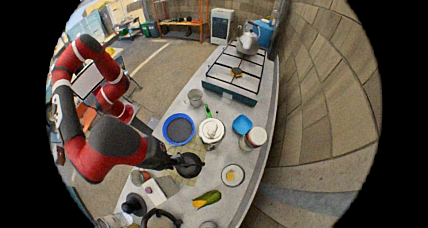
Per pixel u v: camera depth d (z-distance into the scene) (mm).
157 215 279
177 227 285
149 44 2813
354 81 170
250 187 395
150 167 228
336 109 262
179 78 1991
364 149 83
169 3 2218
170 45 2687
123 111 690
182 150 516
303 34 678
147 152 213
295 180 344
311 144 361
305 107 518
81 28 1994
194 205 345
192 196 400
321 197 111
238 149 530
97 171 110
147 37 3160
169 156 308
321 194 119
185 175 406
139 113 1581
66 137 86
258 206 478
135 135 192
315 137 351
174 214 338
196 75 787
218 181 445
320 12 352
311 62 529
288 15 1253
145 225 170
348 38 167
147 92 1807
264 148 479
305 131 446
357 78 155
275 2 1418
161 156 233
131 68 2195
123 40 3354
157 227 209
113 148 133
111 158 132
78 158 92
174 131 560
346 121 194
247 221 452
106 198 749
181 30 3014
